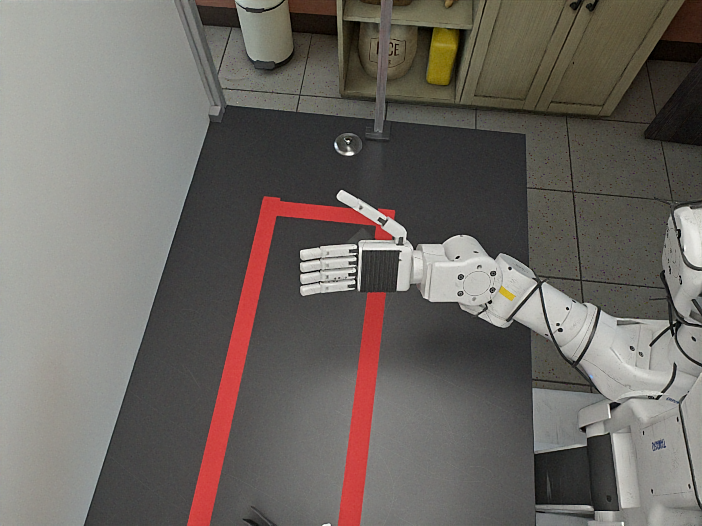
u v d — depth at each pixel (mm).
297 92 2382
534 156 2223
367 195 1203
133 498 925
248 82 2408
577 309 809
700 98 2015
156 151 1025
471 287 773
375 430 976
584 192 2144
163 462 951
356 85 2266
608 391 811
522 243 1148
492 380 1016
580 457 943
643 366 783
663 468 656
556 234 2057
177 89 1089
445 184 1217
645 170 2191
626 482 799
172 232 1146
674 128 2173
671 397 757
